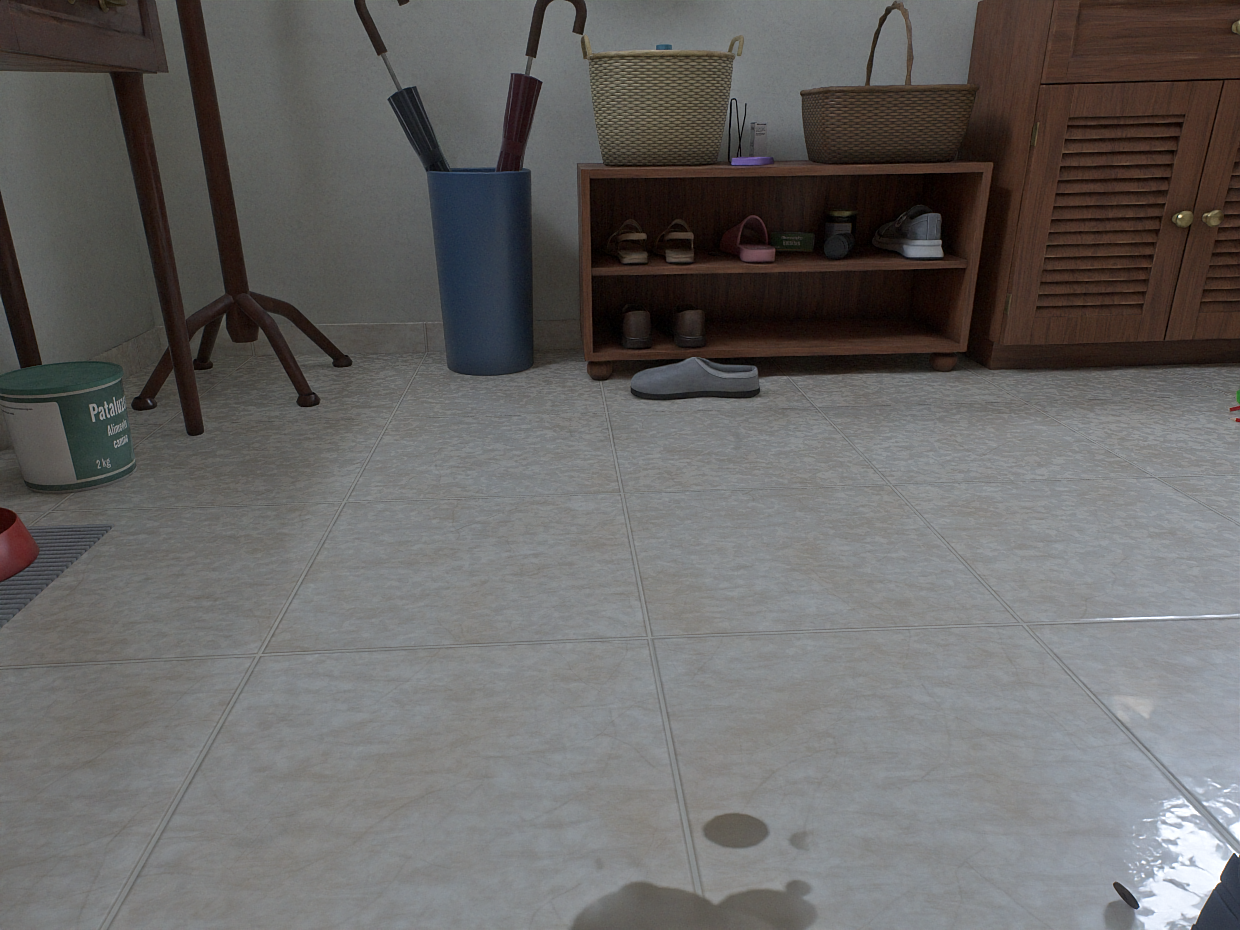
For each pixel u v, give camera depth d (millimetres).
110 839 733
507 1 2031
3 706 902
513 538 1251
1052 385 1955
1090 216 1915
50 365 1486
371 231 2185
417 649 987
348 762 814
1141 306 1997
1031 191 1885
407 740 842
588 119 2127
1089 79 1816
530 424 1729
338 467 1517
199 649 993
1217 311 2008
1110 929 646
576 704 891
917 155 1921
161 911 666
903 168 1889
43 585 1126
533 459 1547
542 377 2052
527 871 694
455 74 2076
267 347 2258
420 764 810
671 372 1872
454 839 726
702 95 1883
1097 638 1002
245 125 2086
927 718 869
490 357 2051
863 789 777
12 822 753
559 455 1565
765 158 1946
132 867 705
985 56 2050
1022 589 1106
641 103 1870
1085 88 1821
